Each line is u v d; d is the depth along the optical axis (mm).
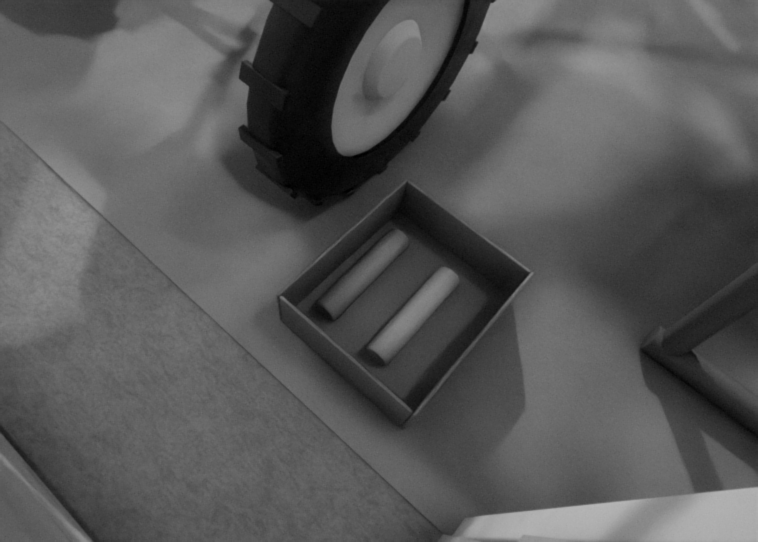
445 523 357
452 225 427
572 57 601
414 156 507
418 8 362
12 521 233
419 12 368
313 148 353
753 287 350
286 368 396
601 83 585
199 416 375
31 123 477
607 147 540
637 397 415
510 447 386
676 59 619
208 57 540
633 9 657
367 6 294
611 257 475
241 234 446
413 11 360
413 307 405
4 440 328
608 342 435
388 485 366
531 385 410
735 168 545
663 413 411
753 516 118
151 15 560
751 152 559
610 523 173
